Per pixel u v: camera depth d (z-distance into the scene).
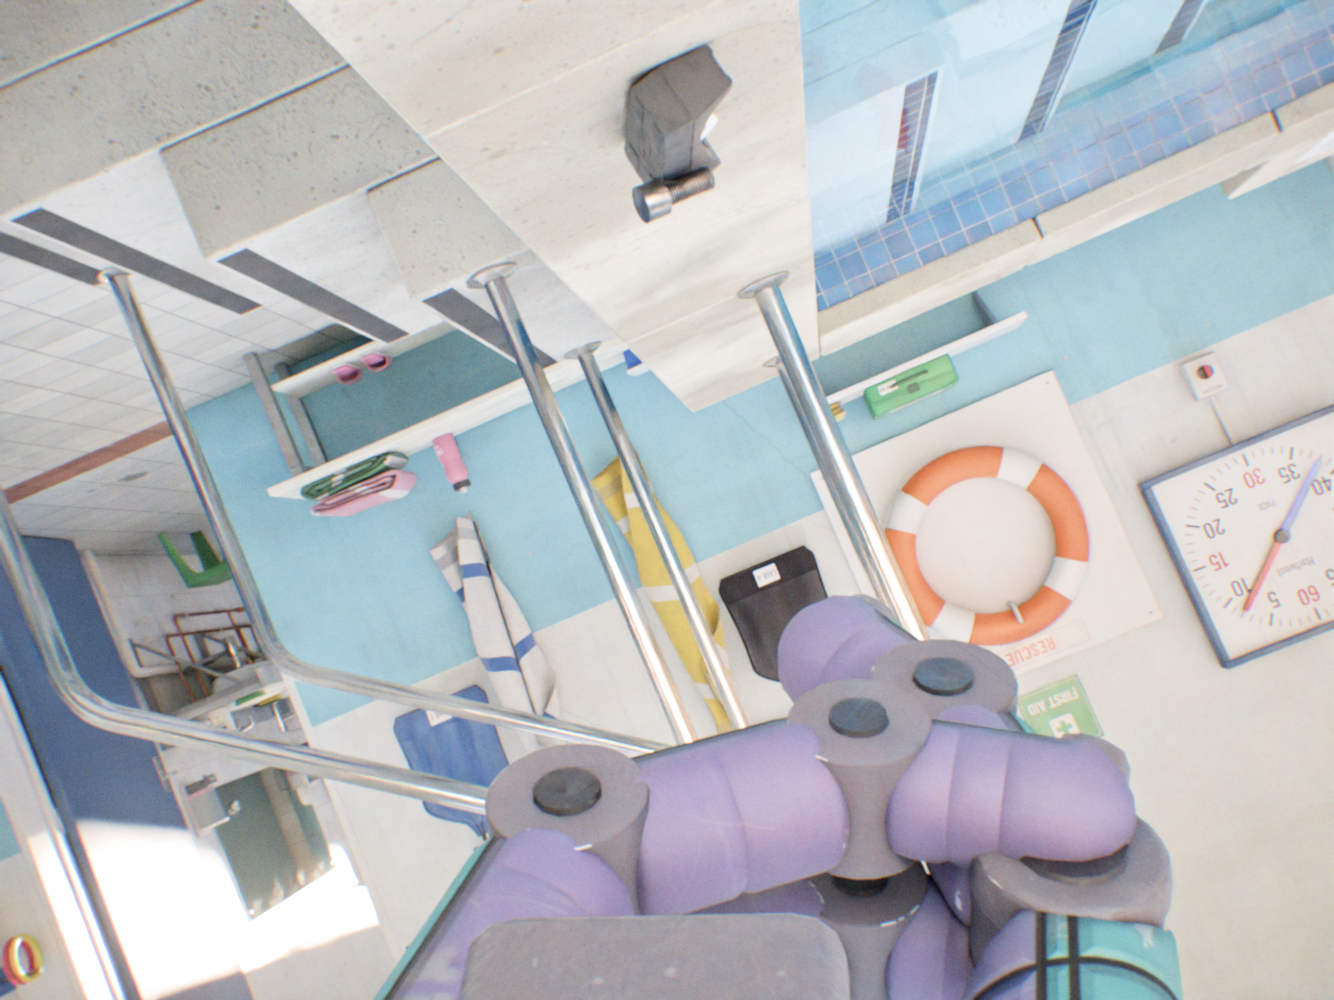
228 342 4.574
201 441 5.128
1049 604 4.716
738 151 1.510
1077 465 4.822
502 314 2.238
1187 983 4.772
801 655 0.141
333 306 2.725
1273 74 2.961
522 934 0.059
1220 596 4.738
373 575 5.059
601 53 1.123
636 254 1.742
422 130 1.125
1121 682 4.811
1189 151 2.953
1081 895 0.108
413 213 2.228
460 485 4.883
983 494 4.848
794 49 1.289
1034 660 4.820
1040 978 0.102
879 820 0.114
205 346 4.522
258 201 2.251
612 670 4.972
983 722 0.126
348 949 7.757
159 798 6.141
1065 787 0.110
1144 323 4.832
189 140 2.264
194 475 3.126
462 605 5.027
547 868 0.103
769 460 4.938
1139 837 0.113
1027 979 0.102
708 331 2.415
